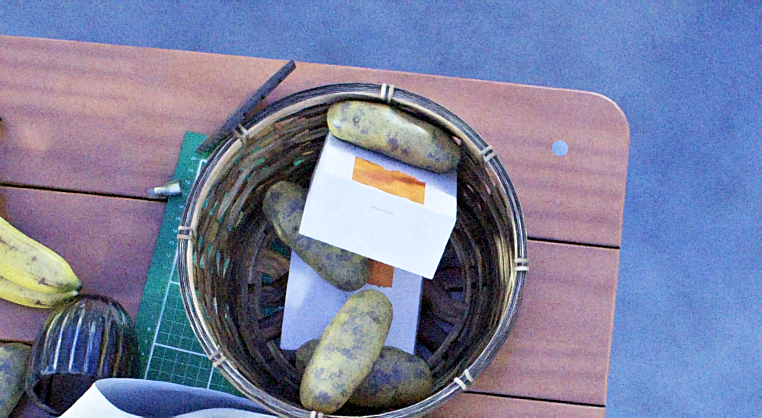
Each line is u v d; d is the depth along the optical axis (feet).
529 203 4.598
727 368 7.096
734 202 7.208
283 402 4.238
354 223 4.095
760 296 7.146
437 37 7.301
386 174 4.158
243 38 7.288
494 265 4.447
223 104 4.628
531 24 7.317
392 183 4.126
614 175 4.614
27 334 4.521
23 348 4.435
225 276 4.461
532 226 4.588
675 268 7.159
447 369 4.497
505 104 4.640
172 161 4.601
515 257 4.181
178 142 4.610
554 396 4.517
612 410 7.061
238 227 4.472
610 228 4.590
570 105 4.642
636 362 7.094
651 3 7.341
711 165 7.232
